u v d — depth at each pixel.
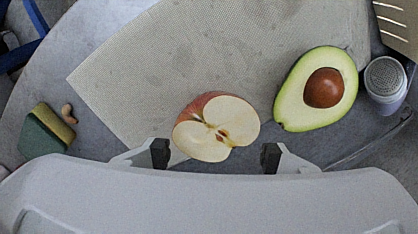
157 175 0.065
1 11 0.084
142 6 0.115
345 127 0.225
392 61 0.128
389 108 0.144
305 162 0.089
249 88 0.167
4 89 0.347
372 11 0.124
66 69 0.130
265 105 0.181
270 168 0.105
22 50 0.262
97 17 0.112
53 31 0.107
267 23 0.132
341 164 0.265
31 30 0.466
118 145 0.191
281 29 0.136
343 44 0.146
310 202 0.052
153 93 0.157
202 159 0.163
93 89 0.144
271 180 0.064
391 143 0.313
